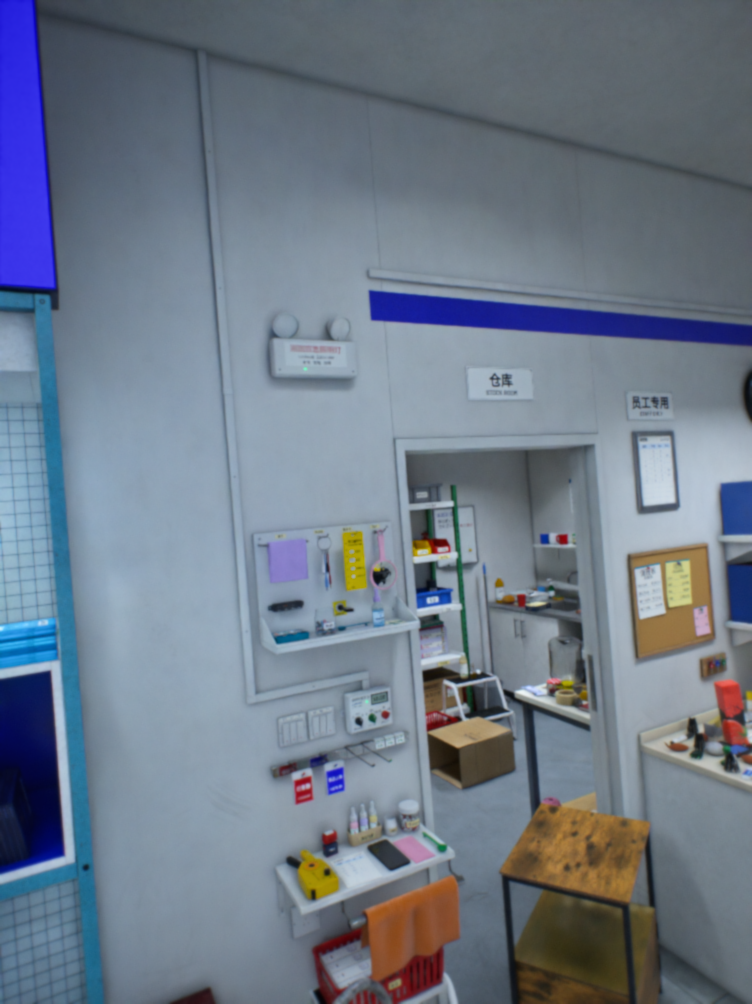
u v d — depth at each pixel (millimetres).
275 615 1864
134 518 1714
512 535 5939
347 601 1969
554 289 2395
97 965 1230
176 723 1742
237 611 1829
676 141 2530
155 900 1701
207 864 1765
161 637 1733
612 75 2092
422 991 1800
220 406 1829
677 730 2606
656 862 2498
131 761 1687
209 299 1827
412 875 2050
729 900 2225
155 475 1742
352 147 2053
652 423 2629
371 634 1851
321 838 1916
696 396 2758
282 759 1872
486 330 2265
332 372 1942
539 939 2151
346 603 1967
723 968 2264
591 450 2481
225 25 1750
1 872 1174
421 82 2053
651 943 2154
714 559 2771
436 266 2180
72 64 1688
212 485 1811
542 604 5217
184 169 1809
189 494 1781
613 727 2477
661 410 2651
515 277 2334
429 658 5102
